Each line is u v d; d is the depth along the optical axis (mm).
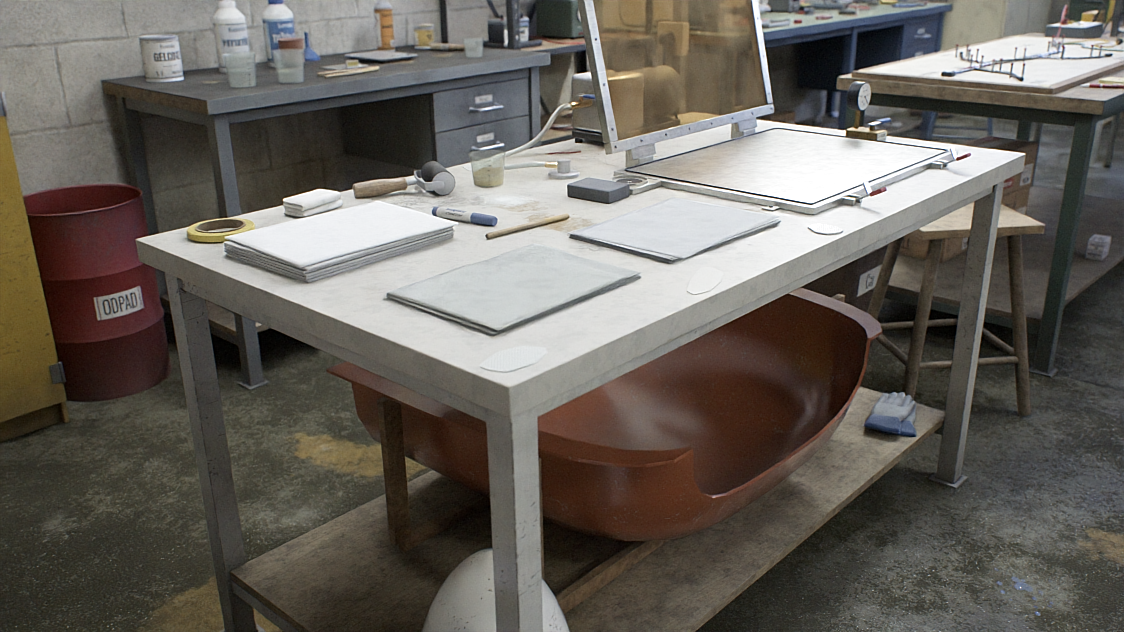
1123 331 3384
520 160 2218
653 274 1471
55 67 3028
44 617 2045
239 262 1555
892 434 2366
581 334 1257
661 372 2502
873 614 2014
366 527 2029
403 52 3725
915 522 2321
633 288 1415
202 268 1546
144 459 2657
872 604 2043
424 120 3392
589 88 2314
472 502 2064
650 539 1742
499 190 1963
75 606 2077
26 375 2729
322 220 1671
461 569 1477
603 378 1301
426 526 1983
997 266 3514
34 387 2753
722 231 1640
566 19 4230
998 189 2209
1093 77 3067
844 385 2164
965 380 2373
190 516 2393
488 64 3428
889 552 2212
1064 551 2206
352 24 3762
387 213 1706
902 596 2066
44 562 2226
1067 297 3213
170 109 2937
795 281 1628
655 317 1308
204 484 1845
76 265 2843
